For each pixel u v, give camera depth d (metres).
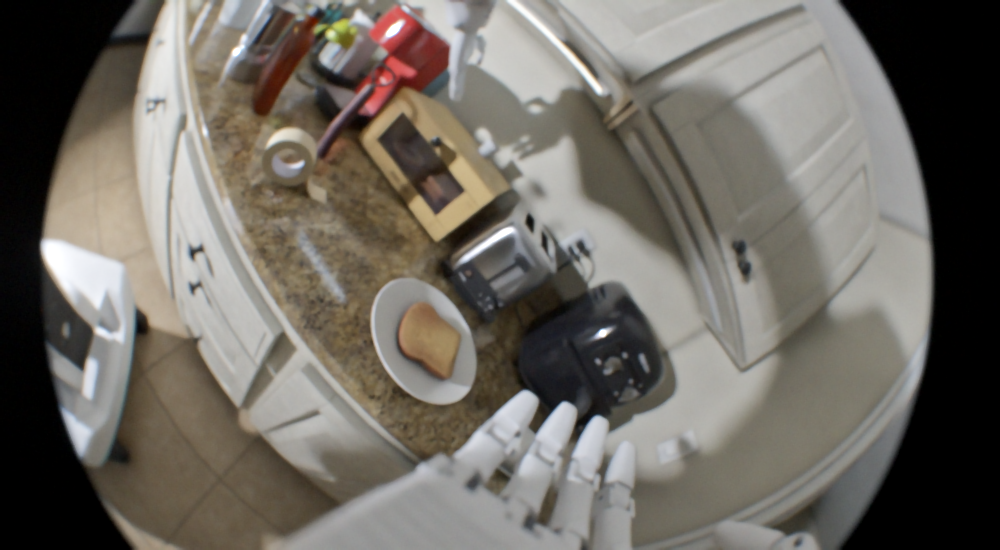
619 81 0.356
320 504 0.647
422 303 0.422
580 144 0.672
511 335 0.659
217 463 0.431
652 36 0.278
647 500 0.436
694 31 0.243
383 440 0.310
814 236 0.289
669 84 0.321
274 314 0.275
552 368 0.526
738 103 0.276
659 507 0.396
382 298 0.363
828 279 0.297
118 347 0.187
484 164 0.615
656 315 0.797
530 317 0.825
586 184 0.711
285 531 0.463
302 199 0.334
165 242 0.348
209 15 0.178
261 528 0.402
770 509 0.173
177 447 0.328
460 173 0.512
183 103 0.193
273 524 0.449
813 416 0.231
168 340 0.471
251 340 0.291
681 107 0.318
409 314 0.386
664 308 0.781
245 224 0.236
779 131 0.255
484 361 0.510
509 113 0.684
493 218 0.612
